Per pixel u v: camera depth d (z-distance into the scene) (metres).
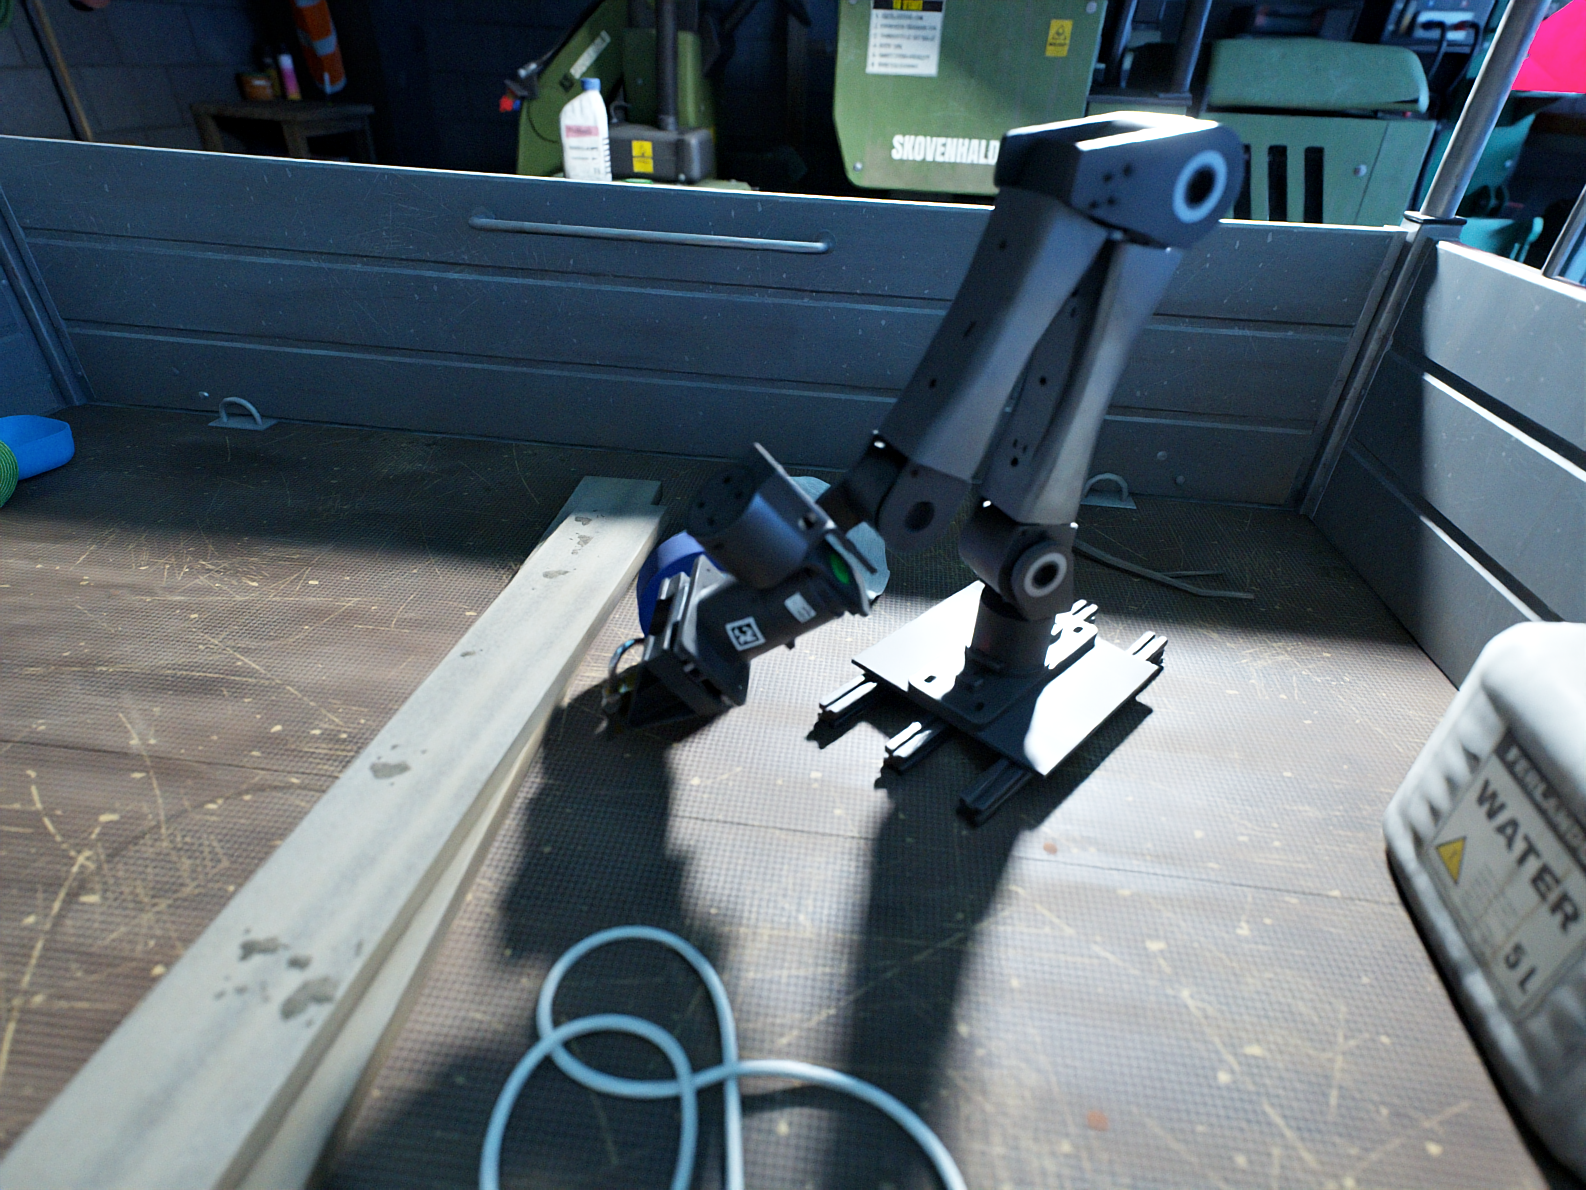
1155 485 1.072
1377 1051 0.484
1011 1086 0.457
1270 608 0.869
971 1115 0.444
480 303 1.044
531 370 1.086
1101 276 0.534
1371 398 0.945
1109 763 0.668
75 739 0.644
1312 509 1.042
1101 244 0.510
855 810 0.615
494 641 0.694
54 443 0.987
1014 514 0.612
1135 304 0.544
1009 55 2.033
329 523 0.933
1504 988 0.472
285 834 0.577
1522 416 0.728
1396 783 0.664
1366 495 0.935
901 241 0.950
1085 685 0.707
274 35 3.804
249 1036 0.420
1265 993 0.510
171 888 0.539
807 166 4.210
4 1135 0.421
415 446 1.113
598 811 0.604
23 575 0.824
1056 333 0.573
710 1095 0.446
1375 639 0.830
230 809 0.593
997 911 0.549
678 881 0.557
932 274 0.965
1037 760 0.629
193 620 0.775
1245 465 1.045
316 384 1.130
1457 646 0.773
